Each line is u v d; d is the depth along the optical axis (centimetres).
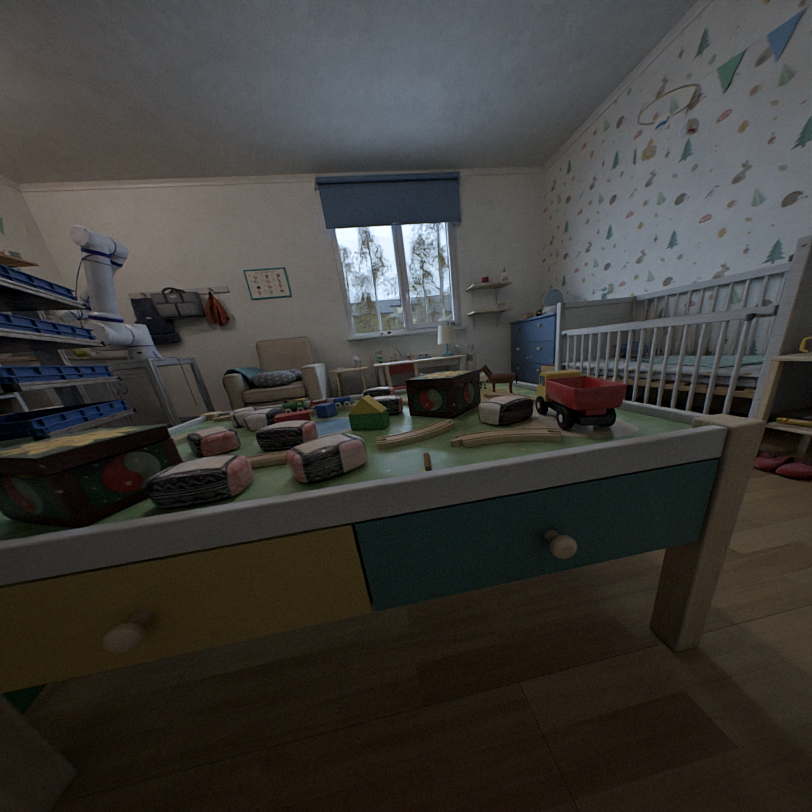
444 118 206.3
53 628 29.5
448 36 151.9
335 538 31.5
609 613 56.7
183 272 262.2
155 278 260.3
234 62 153.1
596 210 233.0
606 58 174.1
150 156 211.5
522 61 170.1
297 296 282.8
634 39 164.4
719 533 40.6
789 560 64.1
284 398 230.0
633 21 154.6
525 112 208.9
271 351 274.9
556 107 207.5
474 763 38.5
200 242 257.3
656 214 189.0
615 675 46.5
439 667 50.5
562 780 36.2
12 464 29.7
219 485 33.1
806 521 75.2
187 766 41.3
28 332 91.2
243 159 224.9
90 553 27.6
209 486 32.7
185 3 126.6
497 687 46.6
